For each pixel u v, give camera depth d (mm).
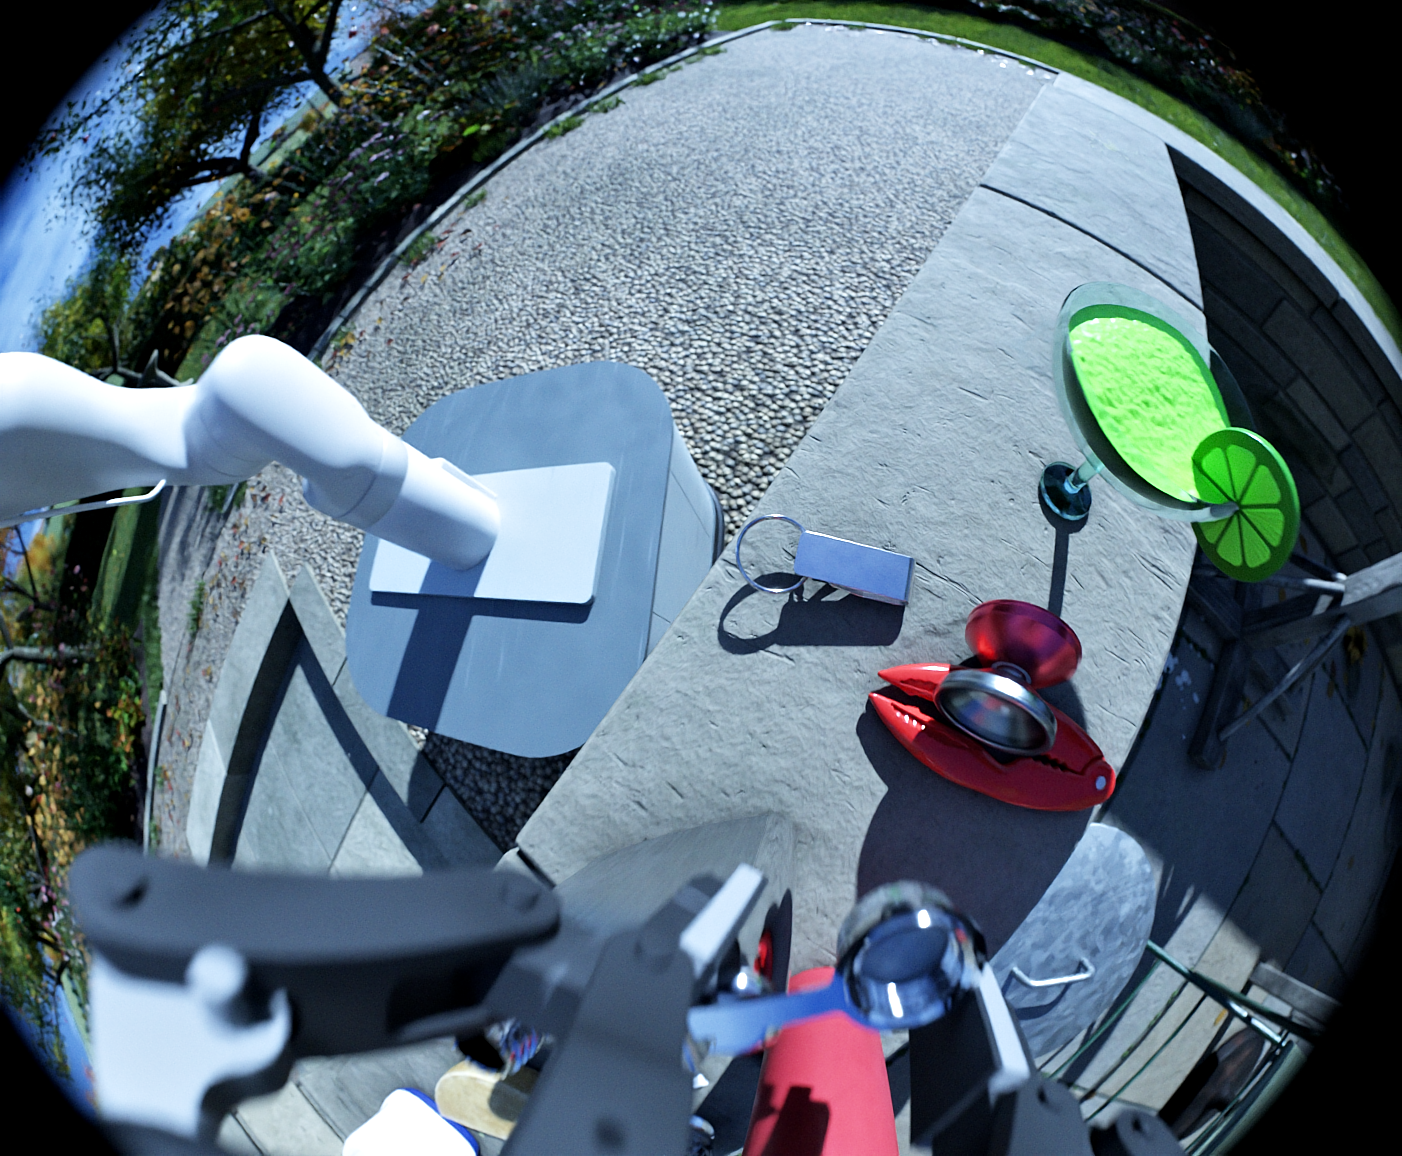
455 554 435
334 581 1010
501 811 726
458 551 433
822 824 189
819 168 899
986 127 795
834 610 210
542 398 515
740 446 754
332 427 261
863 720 195
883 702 185
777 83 1141
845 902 175
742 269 858
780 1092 91
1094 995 235
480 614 466
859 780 189
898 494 213
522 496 473
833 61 1140
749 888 73
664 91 1349
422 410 1053
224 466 209
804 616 214
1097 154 210
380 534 358
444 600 486
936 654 191
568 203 1158
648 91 1397
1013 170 237
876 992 57
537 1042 67
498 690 438
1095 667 163
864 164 863
